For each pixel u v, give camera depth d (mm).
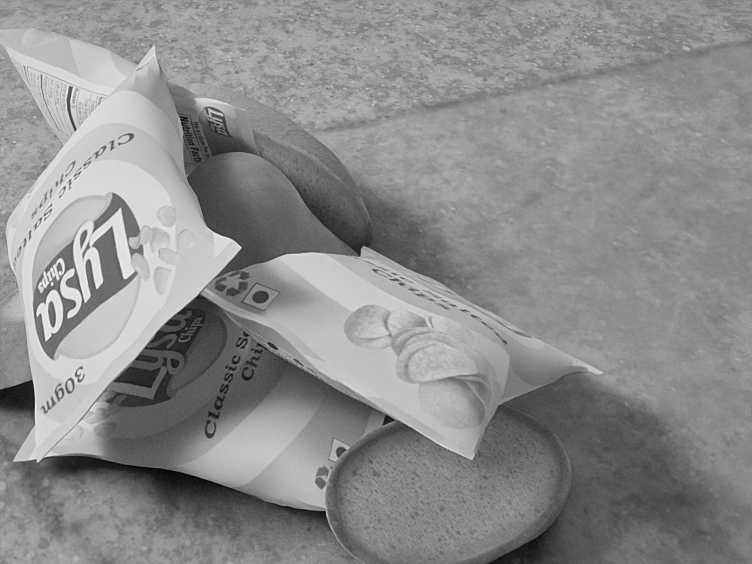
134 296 340
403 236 501
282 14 657
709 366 438
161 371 399
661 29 636
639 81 594
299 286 332
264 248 390
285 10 660
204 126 411
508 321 459
